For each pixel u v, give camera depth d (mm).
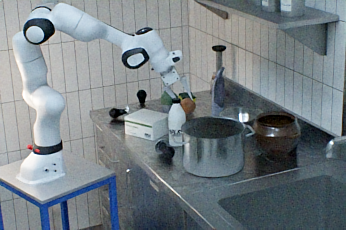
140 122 3035
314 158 2782
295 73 2973
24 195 2909
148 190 2879
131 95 3866
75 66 3685
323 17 2604
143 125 3029
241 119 3183
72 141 3805
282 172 2671
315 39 2713
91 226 4009
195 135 2822
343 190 2568
